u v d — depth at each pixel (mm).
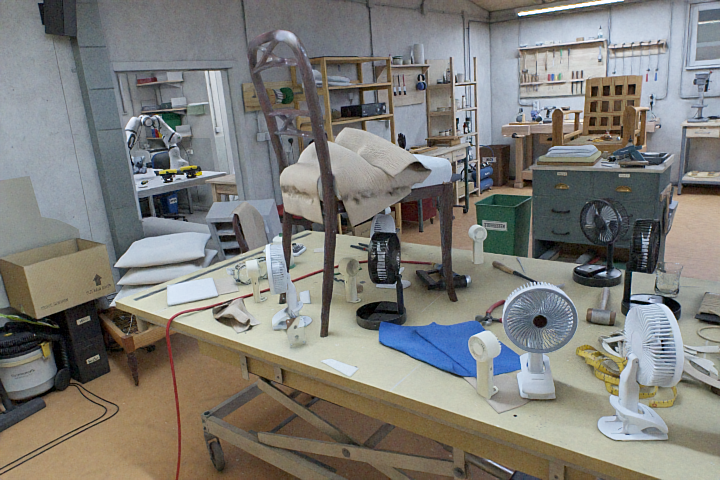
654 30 6561
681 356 950
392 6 5786
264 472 2249
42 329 3029
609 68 6975
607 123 5525
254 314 1826
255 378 3013
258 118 4435
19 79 3019
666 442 1038
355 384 1363
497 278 1969
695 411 1123
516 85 7765
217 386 2961
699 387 1205
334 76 4770
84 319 3060
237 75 4231
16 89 3013
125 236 3530
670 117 6706
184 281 2220
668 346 1000
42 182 3175
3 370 2835
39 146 3141
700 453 1001
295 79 4696
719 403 1142
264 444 2040
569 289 1815
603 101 5555
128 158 3579
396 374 1371
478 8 7434
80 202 3367
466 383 1304
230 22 4138
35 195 3151
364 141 1649
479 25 7510
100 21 3260
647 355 987
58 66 3130
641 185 3502
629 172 3525
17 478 2328
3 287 2986
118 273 3619
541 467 1163
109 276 3069
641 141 5332
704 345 1382
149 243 3204
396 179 1578
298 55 1380
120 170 3463
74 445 2532
